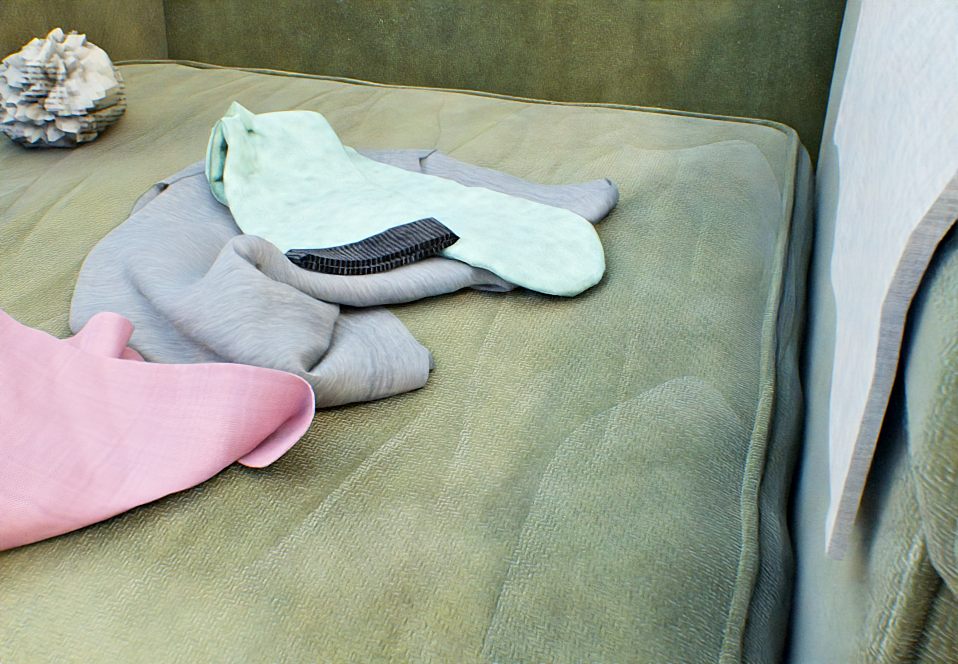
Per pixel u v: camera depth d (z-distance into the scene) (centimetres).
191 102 65.2
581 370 40.4
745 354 42.5
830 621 27.2
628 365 40.8
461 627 30.0
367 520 33.6
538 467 35.5
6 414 33.6
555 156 56.6
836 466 24.7
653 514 33.7
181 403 35.5
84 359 36.9
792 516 43.7
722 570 32.2
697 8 71.7
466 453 36.3
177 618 30.7
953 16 24.3
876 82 28.9
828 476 32.1
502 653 29.2
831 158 57.3
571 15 74.0
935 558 18.9
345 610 30.6
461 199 50.0
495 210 48.5
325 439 36.9
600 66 74.7
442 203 49.4
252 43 82.5
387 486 35.0
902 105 25.1
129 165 57.0
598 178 53.8
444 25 76.8
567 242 45.9
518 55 76.2
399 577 31.6
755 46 71.8
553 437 36.8
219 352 37.6
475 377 40.0
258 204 48.4
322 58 81.0
